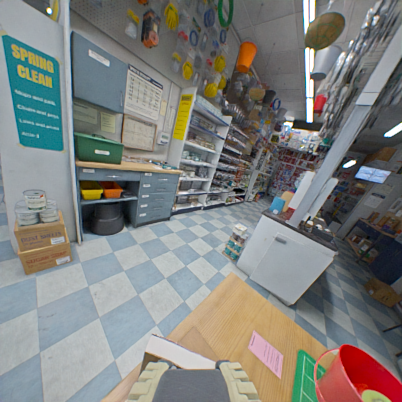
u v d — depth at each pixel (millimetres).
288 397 312
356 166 5477
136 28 1194
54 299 932
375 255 3123
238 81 2611
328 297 1741
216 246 2126
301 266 1264
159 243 1823
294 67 2414
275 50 2195
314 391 331
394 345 1325
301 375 355
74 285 1056
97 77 1128
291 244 1270
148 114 1752
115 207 1654
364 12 1362
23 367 636
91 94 1152
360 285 2202
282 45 2065
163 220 2348
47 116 913
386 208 3713
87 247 1420
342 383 272
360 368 325
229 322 443
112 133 1572
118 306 1023
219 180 3648
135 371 288
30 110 846
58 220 1044
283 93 3321
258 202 5800
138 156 1929
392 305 1857
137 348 838
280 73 2682
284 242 1287
